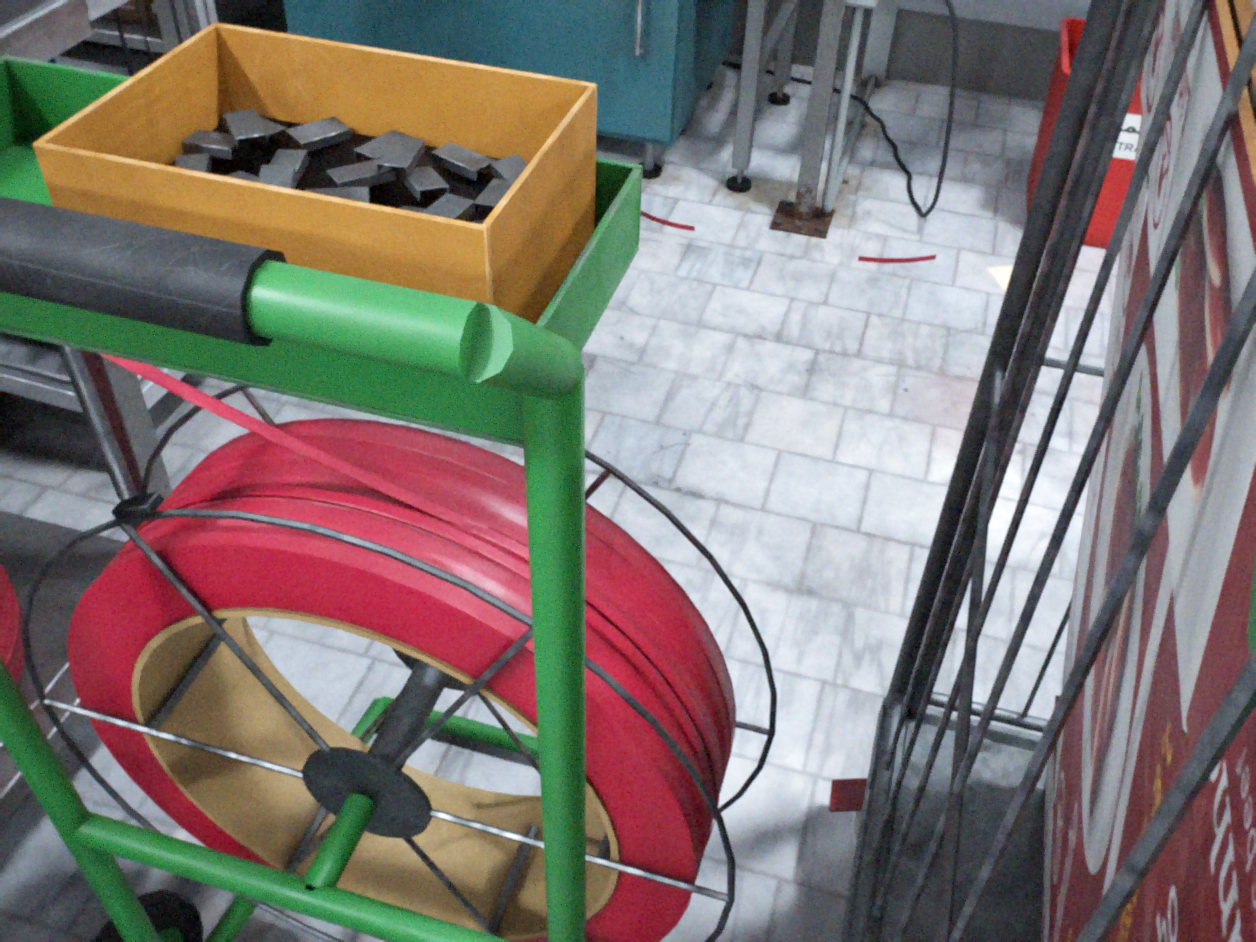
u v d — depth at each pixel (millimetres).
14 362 1784
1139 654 517
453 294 470
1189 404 435
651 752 808
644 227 2440
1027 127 2858
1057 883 899
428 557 777
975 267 2370
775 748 1492
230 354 508
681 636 875
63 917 1294
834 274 2331
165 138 562
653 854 880
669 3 2298
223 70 595
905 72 3021
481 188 556
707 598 1678
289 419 1939
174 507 863
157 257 362
